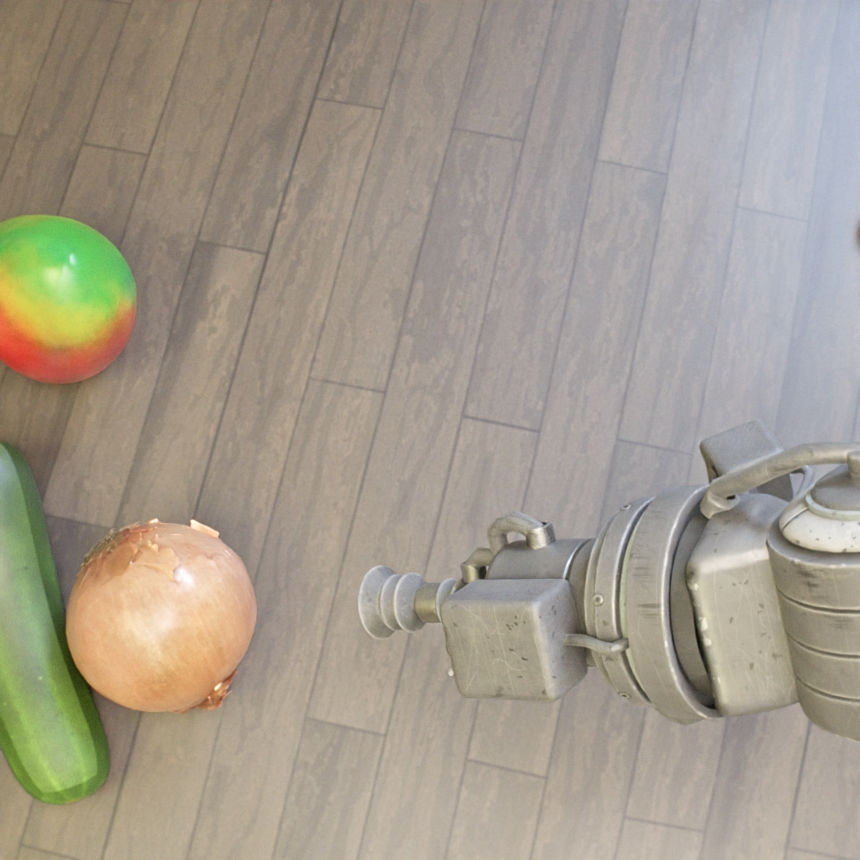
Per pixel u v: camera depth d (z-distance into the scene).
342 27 0.734
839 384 0.671
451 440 0.668
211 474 0.666
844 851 0.610
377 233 0.699
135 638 0.572
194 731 0.633
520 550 0.498
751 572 0.437
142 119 0.721
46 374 0.641
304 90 0.723
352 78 0.725
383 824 0.619
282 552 0.655
